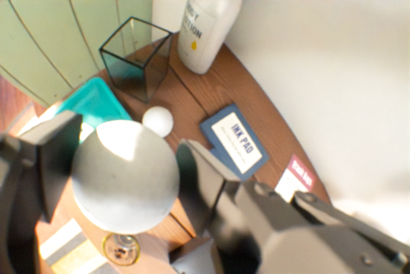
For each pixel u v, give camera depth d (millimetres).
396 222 155
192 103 272
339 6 119
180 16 368
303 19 171
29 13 141
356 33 123
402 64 88
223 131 257
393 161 148
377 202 198
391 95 121
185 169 64
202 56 238
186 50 246
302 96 257
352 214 274
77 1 225
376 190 195
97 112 221
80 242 729
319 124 257
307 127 285
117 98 239
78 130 50
